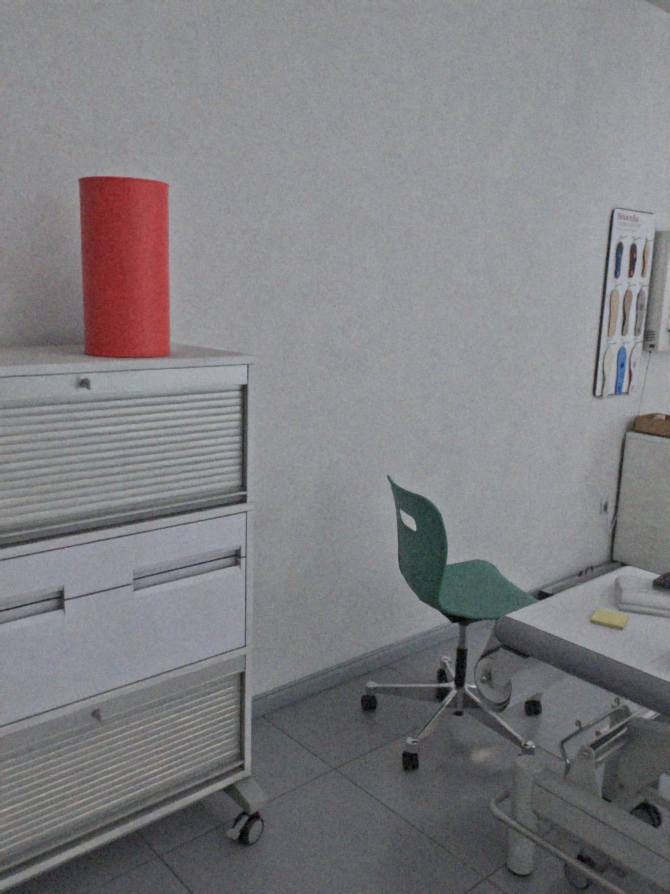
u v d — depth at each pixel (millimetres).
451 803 2314
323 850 2105
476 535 3406
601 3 3315
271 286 2471
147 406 1801
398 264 2813
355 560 2940
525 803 1986
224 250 2337
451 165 2900
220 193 2294
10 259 1945
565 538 3891
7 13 1843
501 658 1924
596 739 1933
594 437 3900
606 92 3451
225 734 2131
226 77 2241
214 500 1965
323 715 2761
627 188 3696
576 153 3388
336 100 2507
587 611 1964
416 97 2728
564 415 3689
